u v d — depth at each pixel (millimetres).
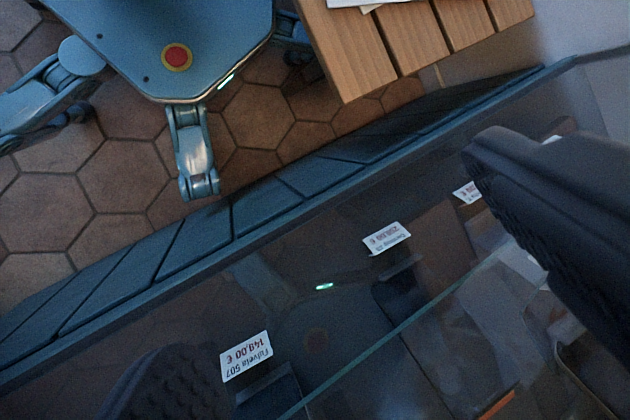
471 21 554
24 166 703
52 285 654
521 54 704
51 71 534
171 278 369
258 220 458
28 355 362
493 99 530
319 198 422
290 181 622
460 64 878
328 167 595
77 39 541
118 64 544
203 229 550
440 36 531
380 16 497
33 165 709
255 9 625
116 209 755
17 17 713
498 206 78
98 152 750
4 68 701
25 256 696
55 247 714
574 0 568
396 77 500
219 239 451
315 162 700
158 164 789
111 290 439
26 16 719
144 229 772
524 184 54
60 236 718
